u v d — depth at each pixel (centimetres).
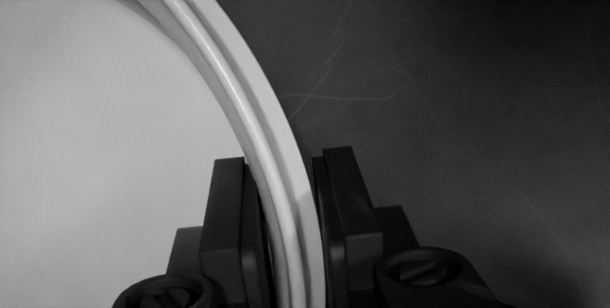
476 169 14.1
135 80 13.9
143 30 13.5
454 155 14.1
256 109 9.9
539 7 12.8
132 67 13.8
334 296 9.5
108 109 14.3
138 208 15.0
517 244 14.5
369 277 9.3
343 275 9.3
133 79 13.9
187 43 10.4
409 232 10.8
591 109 13.3
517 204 14.2
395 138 14.2
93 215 15.2
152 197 14.8
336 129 14.4
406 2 13.2
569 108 13.3
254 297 9.4
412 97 13.9
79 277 15.9
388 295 8.0
